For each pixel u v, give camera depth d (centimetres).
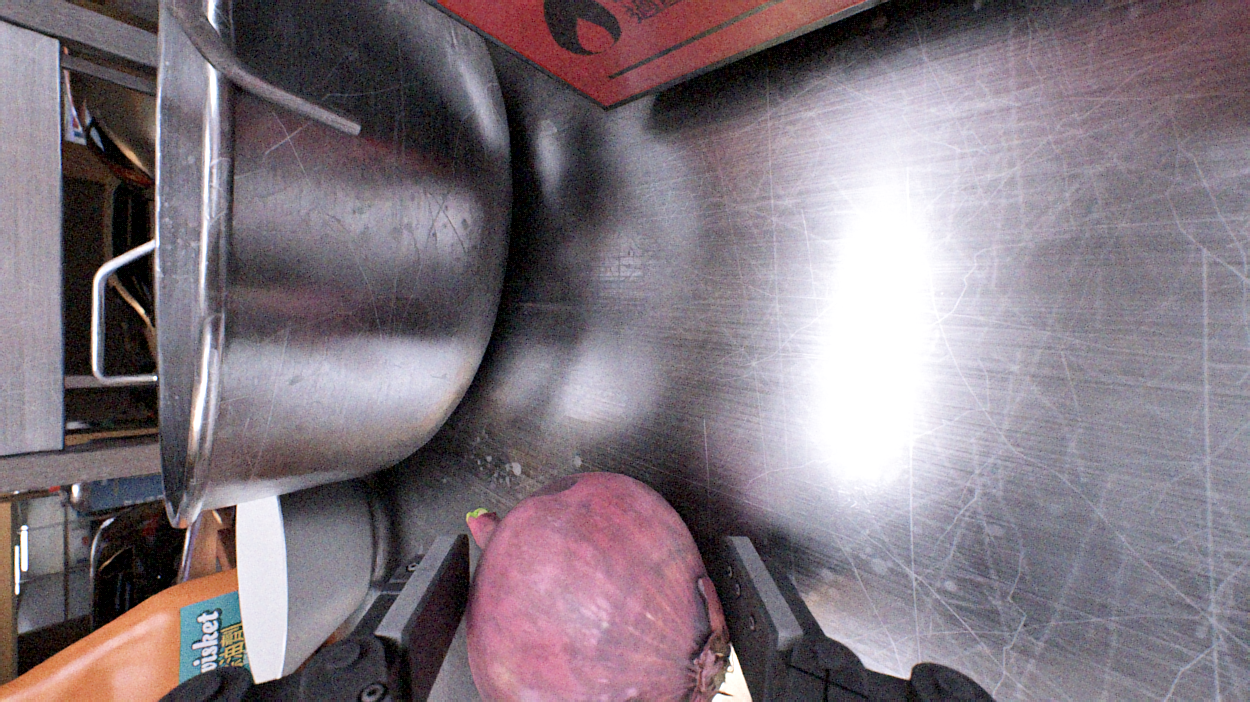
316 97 12.8
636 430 16.5
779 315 12.9
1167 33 8.1
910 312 10.7
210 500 16.8
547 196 20.1
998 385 9.7
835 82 11.9
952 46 10.2
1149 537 8.2
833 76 11.9
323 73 12.9
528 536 10.9
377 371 16.3
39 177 37.4
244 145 11.6
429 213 15.6
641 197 16.4
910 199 10.7
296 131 12.4
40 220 37.6
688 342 15.0
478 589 11.1
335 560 28.3
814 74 12.3
